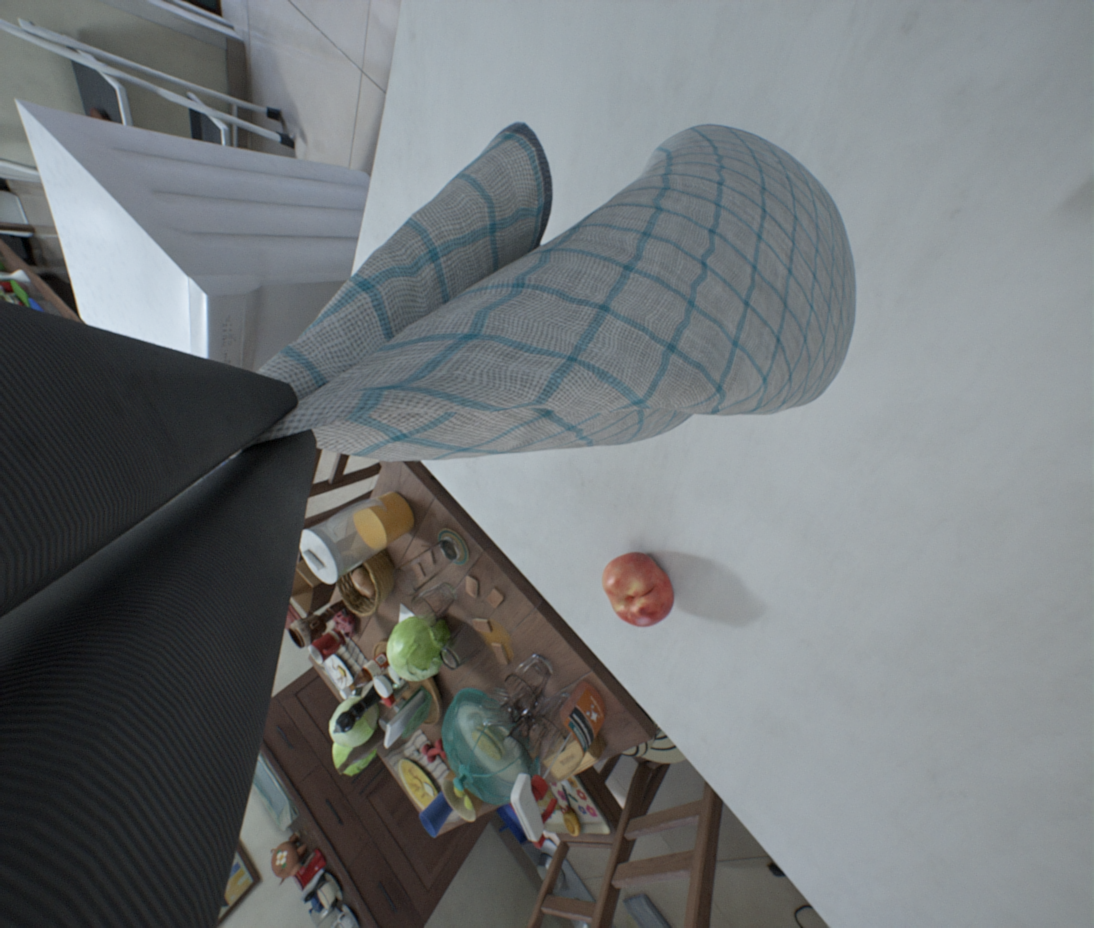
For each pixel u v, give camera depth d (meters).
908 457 0.427
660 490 0.583
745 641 0.591
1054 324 0.356
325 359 0.082
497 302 0.096
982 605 0.439
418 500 1.115
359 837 2.509
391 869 2.493
